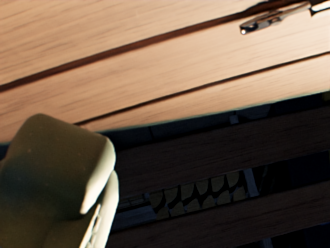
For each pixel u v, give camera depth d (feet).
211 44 0.925
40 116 0.299
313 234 10.339
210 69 1.036
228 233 2.822
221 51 0.966
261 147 2.756
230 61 1.025
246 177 10.898
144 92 1.054
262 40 0.969
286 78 1.212
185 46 0.903
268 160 2.784
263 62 1.077
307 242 10.311
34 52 0.763
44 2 0.647
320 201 2.933
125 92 1.025
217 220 2.787
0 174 0.279
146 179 2.622
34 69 0.816
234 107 1.318
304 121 2.789
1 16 0.645
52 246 0.273
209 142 2.670
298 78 1.234
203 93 1.158
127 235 2.666
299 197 2.891
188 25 0.831
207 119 10.837
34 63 0.796
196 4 0.773
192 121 10.681
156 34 0.829
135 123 1.223
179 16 0.794
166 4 0.748
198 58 0.968
